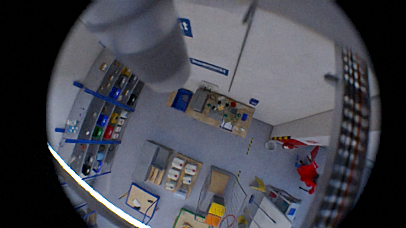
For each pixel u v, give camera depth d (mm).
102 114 2991
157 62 523
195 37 1490
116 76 2773
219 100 3118
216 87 2697
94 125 2531
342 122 533
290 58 1207
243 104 3170
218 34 1313
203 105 2892
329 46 831
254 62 1544
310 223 410
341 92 538
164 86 717
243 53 1468
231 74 2059
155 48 448
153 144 3367
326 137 1649
